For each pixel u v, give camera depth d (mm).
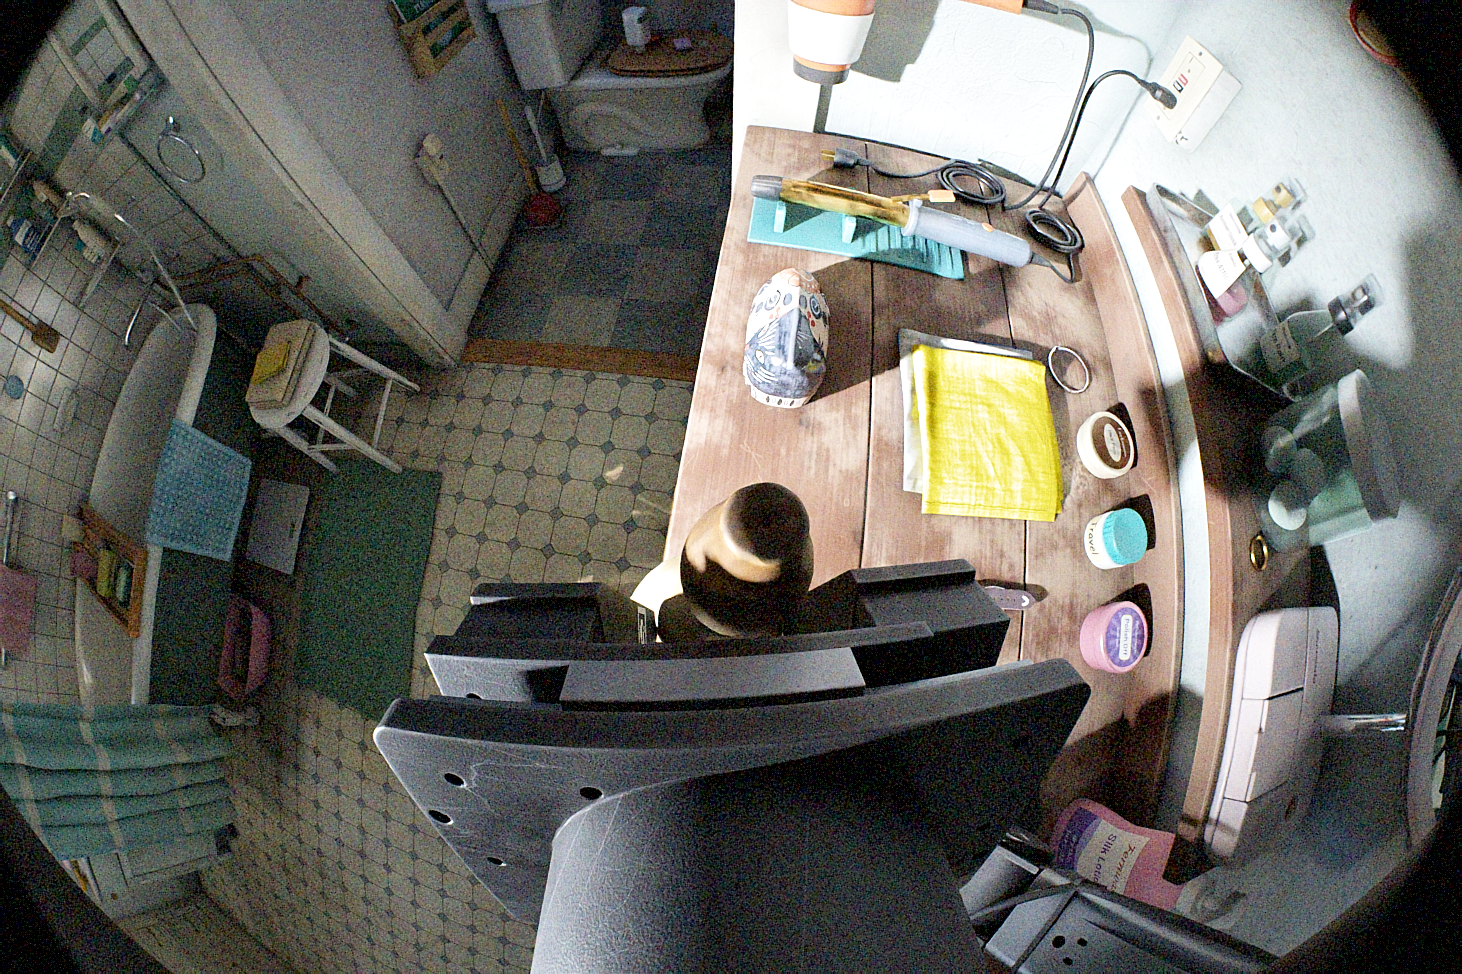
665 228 1509
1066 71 326
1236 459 178
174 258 704
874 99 458
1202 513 285
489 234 1396
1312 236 134
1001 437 380
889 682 69
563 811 55
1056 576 359
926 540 370
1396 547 79
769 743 50
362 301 1037
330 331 1207
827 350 417
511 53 1081
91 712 337
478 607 82
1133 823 250
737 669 63
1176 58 191
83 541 620
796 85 446
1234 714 136
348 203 758
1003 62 351
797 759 52
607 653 66
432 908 917
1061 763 312
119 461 796
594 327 1402
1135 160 339
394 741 50
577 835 51
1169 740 257
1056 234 468
